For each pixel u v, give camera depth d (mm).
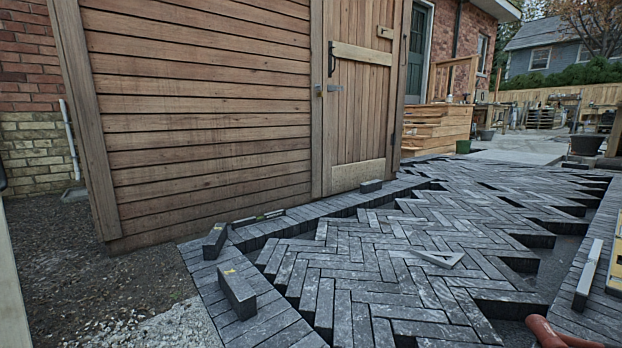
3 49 1890
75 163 2206
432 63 5427
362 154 2129
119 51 1060
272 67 1494
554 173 2646
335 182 1961
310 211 1690
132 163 1155
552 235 1317
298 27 1552
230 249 1222
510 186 2200
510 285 939
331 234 1360
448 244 1238
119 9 1036
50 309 853
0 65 1894
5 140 1977
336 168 1941
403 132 4408
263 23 1414
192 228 1372
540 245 1336
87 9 980
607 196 1906
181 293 931
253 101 1458
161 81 1168
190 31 1205
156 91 1163
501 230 1379
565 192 2015
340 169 1970
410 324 771
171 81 1192
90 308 859
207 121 1323
